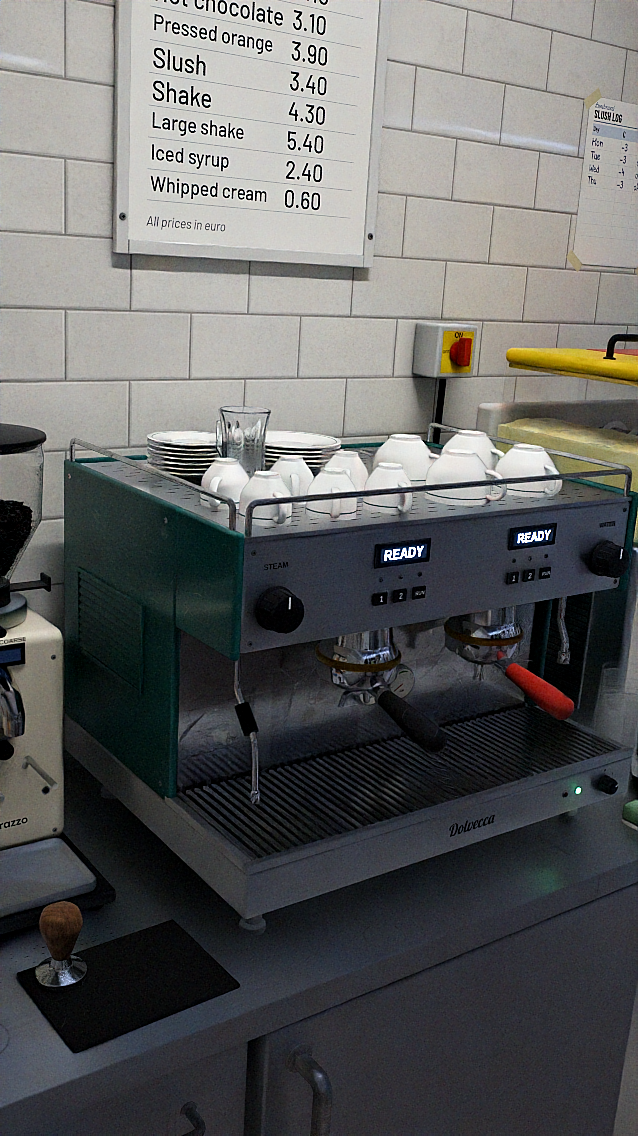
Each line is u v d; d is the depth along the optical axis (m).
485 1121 1.514
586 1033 1.606
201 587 1.247
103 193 1.535
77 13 1.453
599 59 2.001
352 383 1.866
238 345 1.721
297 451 1.535
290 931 1.339
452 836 1.420
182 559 1.277
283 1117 1.274
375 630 1.366
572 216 2.061
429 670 1.604
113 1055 1.113
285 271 1.735
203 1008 1.191
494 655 1.495
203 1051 1.168
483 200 1.929
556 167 2.007
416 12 1.752
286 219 1.703
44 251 1.508
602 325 2.183
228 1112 1.256
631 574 1.731
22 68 1.430
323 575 1.258
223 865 1.277
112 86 1.504
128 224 1.554
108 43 1.486
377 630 1.368
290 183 1.691
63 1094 1.075
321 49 1.663
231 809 1.357
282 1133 1.280
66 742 1.643
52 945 1.187
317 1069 1.231
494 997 1.452
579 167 2.040
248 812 1.352
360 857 1.332
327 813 1.363
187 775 1.401
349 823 1.348
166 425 1.684
